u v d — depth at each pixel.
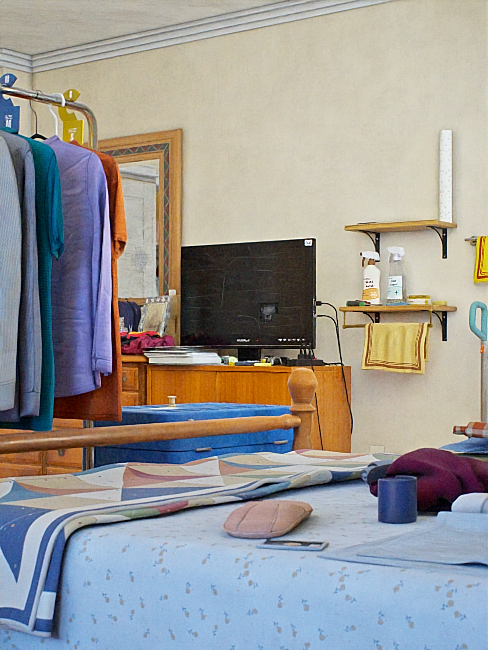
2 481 2.258
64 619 1.880
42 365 2.668
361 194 5.461
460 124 5.162
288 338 5.414
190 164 6.086
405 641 1.505
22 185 2.627
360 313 5.454
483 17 5.104
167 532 1.888
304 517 1.999
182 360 5.371
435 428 5.211
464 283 5.138
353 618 1.555
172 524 1.976
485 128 5.090
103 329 2.772
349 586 1.578
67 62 6.625
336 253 5.539
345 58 5.527
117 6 5.773
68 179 2.840
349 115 5.508
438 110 5.228
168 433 2.802
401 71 5.345
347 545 1.761
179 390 5.398
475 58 5.124
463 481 2.091
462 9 5.166
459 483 2.082
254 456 2.865
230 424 2.991
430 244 5.241
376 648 1.533
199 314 5.734
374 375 5.403
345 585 1.582
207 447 3.128
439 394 5.202
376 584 1.556
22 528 1.939
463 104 5.155
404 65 5.336
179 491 2.263
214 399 5.274
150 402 5.497
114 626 1.811
